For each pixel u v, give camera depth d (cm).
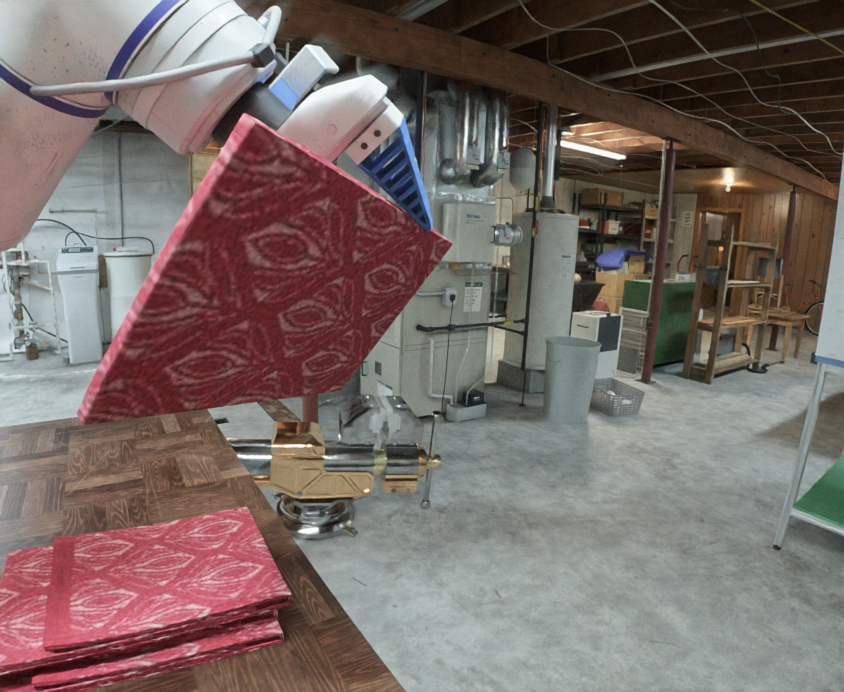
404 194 33.2
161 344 24.1
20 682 33.7
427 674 140.2
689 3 226.9
